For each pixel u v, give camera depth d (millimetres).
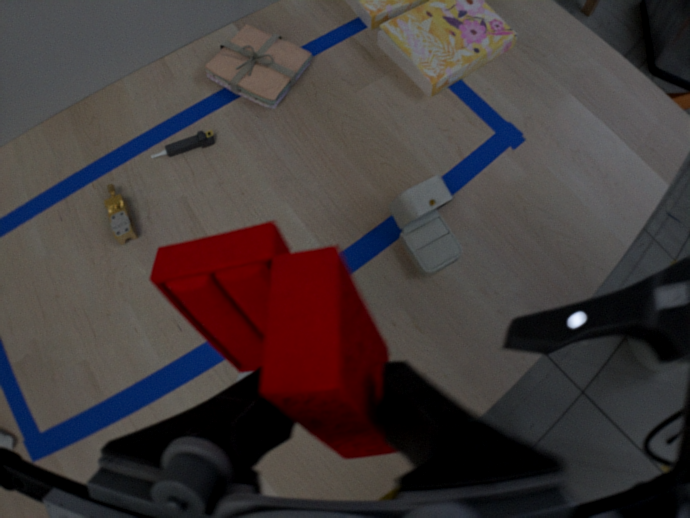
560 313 149
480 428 103
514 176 597
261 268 171
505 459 86
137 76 672
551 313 150
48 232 500
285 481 351
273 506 61
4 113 545
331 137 624
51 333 419
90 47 592
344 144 618
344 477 357
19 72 528
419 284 501
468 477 80
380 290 496
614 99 693
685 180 1487
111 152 585
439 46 694
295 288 151
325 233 537
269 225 182
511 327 150
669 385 1002
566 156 620
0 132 557
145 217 531
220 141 610
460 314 479
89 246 497
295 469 360
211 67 657
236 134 618
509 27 739
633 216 558
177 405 393
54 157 571
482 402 412
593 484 834
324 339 131
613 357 1087
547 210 565
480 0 764
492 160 612
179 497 63
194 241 185
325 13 778
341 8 788
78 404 372
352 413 127
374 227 545
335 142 619
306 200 563
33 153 571
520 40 764
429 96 673
